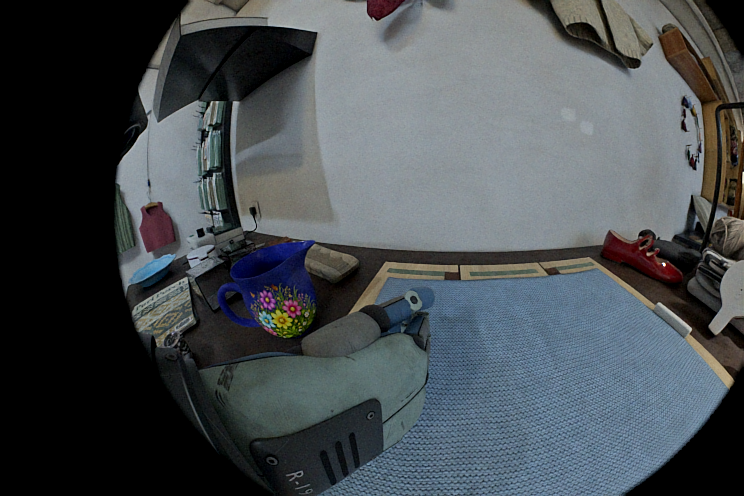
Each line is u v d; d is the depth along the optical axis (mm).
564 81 324
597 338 122
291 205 454
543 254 380
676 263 184
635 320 119
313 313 149
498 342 152
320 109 367
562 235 448
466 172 411
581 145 373
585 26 215
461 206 435
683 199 373
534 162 396
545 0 229
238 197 457
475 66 333
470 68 335
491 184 417
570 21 203
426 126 383
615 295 181
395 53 324
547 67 317
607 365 83
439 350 145
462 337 163
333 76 338
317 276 264
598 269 266
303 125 379
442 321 189
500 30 292
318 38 287
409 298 86
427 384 105
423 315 95
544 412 64
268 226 486
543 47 297
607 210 420
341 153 404
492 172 409
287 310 110
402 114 375
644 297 151
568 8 184
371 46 314
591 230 441
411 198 434
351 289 246
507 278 281
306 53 285
